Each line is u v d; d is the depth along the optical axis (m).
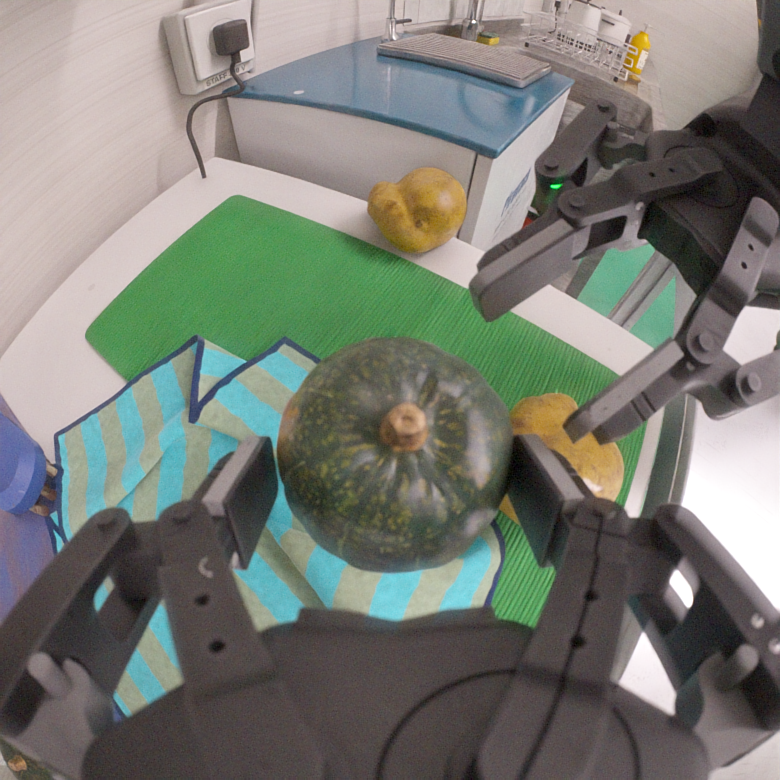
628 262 1.550
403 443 0.091
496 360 0.256
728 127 0.074
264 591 0.187
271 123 0.372
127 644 0.056
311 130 0.357
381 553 0.091
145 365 0.246
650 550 0.063
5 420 0.177
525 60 0.418
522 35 0.889
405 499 0.089
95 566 0.053
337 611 0.053
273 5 0.306
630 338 0.277
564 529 0.076
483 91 0.350
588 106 0.106
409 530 0.088
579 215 0.098
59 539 0.184
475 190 0.327
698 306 0.090
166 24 0.219
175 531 0.066
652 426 0.241
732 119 0.069
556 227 0.101
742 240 0.073
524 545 0.202
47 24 0.119
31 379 0.241
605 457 0.162
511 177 0.395
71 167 0.252
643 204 0.092
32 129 0.185
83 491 0.196
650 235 0.106
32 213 0.239
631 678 0.146
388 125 0.310
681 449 0.224
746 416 0.224
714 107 0.075
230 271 0.287
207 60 0.271
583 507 0.072
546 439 0.175
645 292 0.516
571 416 0.090
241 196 0.335
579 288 0.861
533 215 1.337
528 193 0.601
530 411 0.188
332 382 0.100
